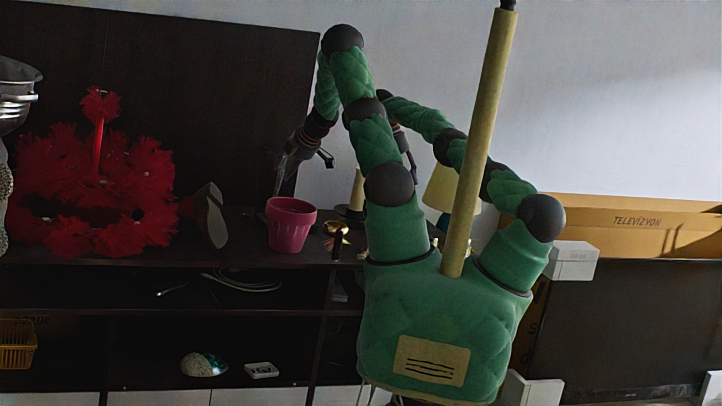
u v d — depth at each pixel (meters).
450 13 3.476
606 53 3.772
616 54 3.790
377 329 2.449
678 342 3.902
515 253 2.484
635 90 3.878
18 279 2.828
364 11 3.356
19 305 2.686
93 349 2.938
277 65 3.282
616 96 3.853
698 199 4.183
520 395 3.649
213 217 2.971
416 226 2.522
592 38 3.727
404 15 3.414
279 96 3.318
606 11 3.712
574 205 3.914
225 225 3.021
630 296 3.726
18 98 2.605
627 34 3.780
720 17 3.922
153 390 2.904
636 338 3.808
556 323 3.631
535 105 3.727
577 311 3.650
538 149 3.795
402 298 2.428
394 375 2.467
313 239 3.150
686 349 3.932
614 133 3.906
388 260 2.529
